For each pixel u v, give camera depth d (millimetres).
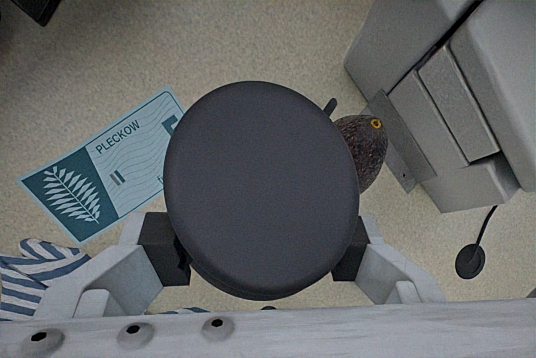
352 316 62
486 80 192
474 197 285
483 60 184
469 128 229
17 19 220
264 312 60
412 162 310
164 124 259
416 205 340
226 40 253
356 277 102
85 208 260
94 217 263
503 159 246
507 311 68
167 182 67
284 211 75
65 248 258
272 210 74
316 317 61
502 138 215
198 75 256
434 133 260
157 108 255
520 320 67
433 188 321
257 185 72
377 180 320
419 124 264
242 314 59
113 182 263
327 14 266
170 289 301
